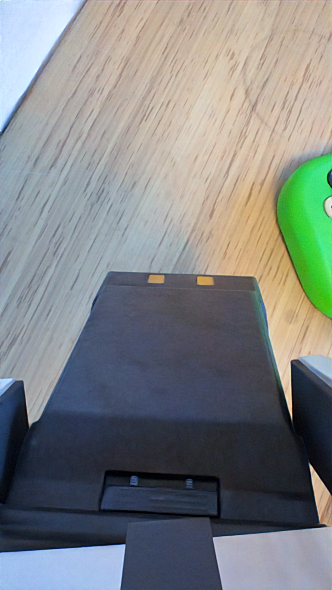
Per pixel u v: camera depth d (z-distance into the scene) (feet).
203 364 0.345
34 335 0.692
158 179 0.768
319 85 0.850
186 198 0.769
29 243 0.717
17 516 0.247
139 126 0.781
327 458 0.271
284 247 0.778
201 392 0.313
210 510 0.259
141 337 0.380
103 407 0.297
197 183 0.777
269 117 0.821
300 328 0.756
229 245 0.764
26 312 0.697
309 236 0.716
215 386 0.320
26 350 0.686
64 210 0.735
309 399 0.298
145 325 0.399
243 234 0.772
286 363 0.741
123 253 0.736
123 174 0.760
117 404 0.300
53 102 0.766
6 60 0.666
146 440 0.284
